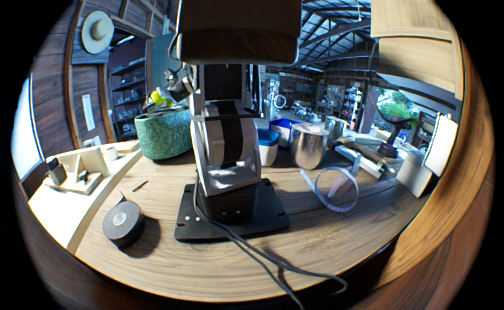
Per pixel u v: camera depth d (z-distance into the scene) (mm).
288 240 181
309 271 136
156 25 1032
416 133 2146
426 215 102
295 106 6725
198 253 154
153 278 105
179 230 172
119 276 84
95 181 217
